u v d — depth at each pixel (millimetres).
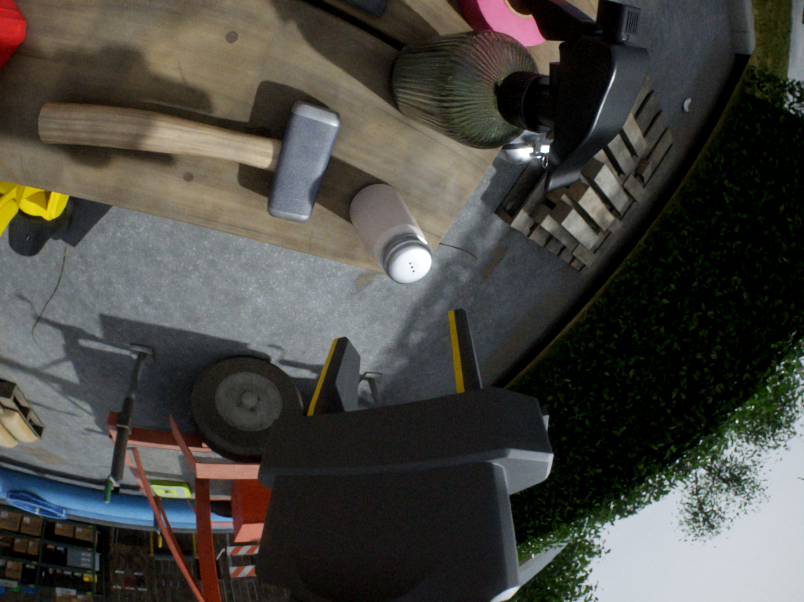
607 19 62
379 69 208
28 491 1206
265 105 198
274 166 210
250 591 3501
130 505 1980
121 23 103
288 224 277
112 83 130
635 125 1005
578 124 97
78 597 1412
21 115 95
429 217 328
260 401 1340
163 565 2987
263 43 165
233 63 166
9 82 72
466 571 55
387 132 249
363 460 86
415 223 238
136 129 147
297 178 213
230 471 1021
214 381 1246
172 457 1137
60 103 105
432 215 327
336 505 79
